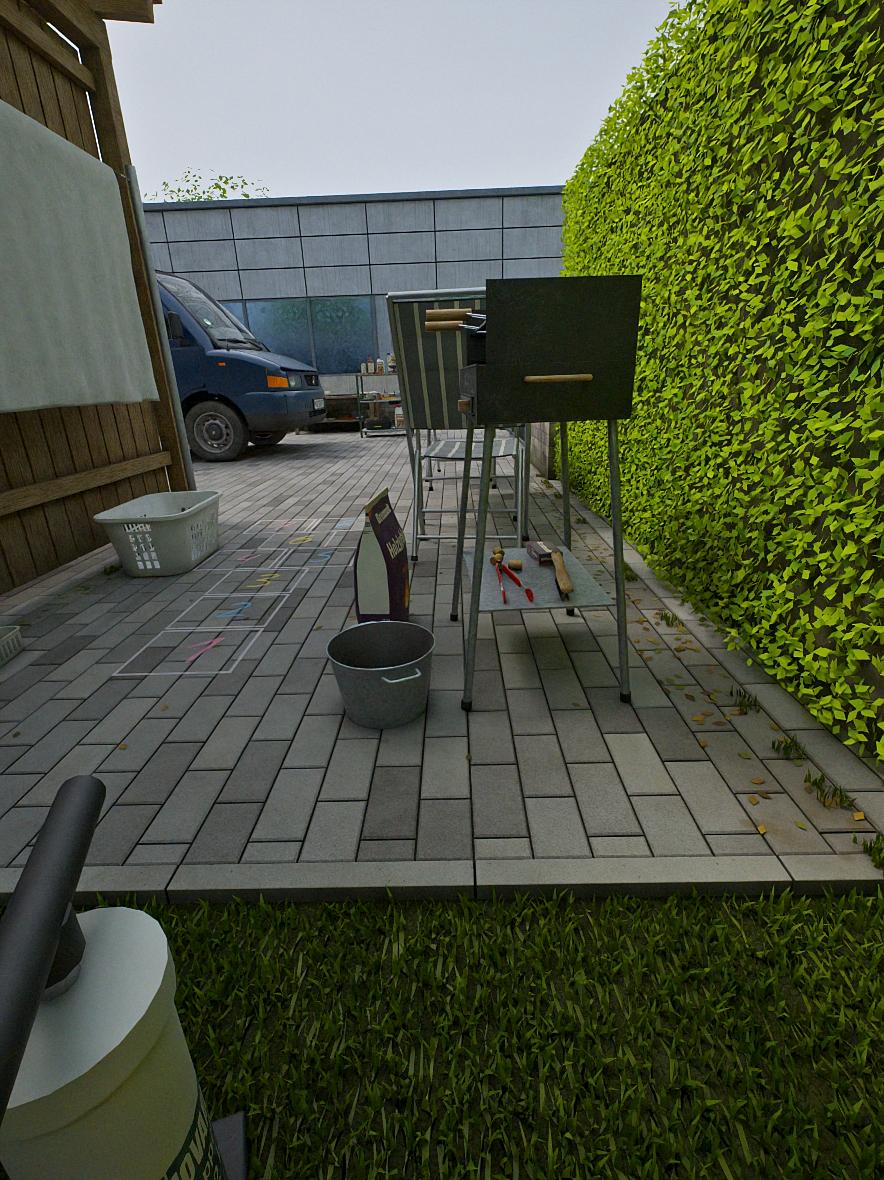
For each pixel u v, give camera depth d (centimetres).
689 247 187.1
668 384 199.9
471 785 111.9
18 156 181.3
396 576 164.3
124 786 114.2
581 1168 59.2
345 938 83.4
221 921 87.9
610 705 136.1
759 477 142.2
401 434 838.6
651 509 221.2
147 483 303.1
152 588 227.0
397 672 122.8
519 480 239.6
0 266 172.8
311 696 145.4
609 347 110.8
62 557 236.3
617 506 122.9
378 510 163.6
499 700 139.7
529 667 155.0
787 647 143.3
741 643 150.7
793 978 75.8
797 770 111.9
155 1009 32.0
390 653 146.1
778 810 101.9
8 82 214.2
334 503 375.1
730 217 167.6
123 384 233.8
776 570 141.9
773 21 128.5
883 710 112.2
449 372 218.6
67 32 244.0
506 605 132.6
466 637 174.2
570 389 113.4
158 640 179.9
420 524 275.8
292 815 104.8
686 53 184.0
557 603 132.7
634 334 110.2
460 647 168.0
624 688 135.7
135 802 109.8
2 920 29.4
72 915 31.1
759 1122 61.7
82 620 197.7
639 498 235.5
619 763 115.7
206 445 599.5
